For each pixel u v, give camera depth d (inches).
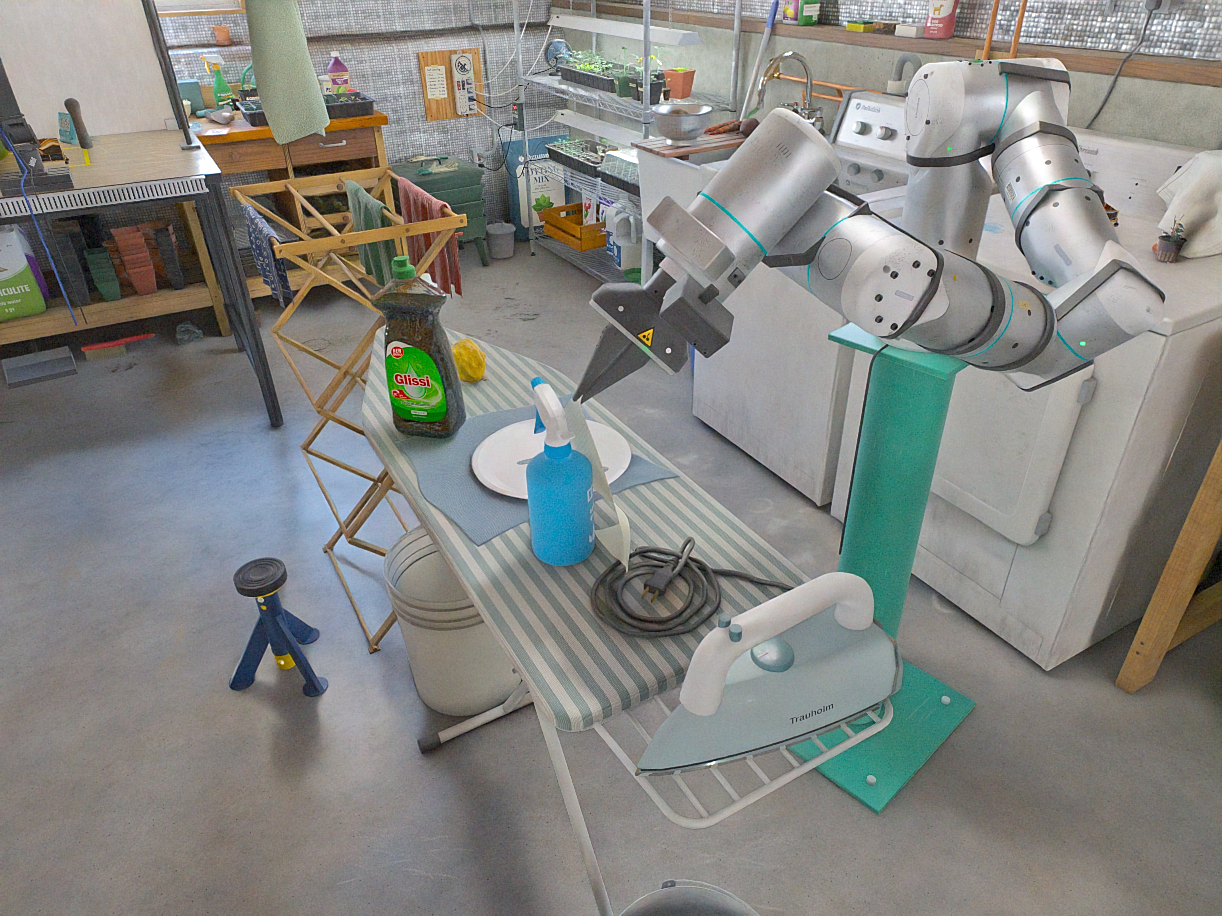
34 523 102.86
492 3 177.73
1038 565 75.33
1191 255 69.95
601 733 32.39
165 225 148.22
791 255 34.55
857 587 31.47
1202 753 71.51
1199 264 68.71
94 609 89.43
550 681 33.79
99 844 66.32
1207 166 69.22
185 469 112.61
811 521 100.00
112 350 143.38
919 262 32.02
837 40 117.87
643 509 43.71
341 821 67.41
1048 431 69.06
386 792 69.56
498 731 74.58
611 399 127.13
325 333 150.41
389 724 75.51
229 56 153.80
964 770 70.34
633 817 67.13
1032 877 62.50
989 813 66.95
